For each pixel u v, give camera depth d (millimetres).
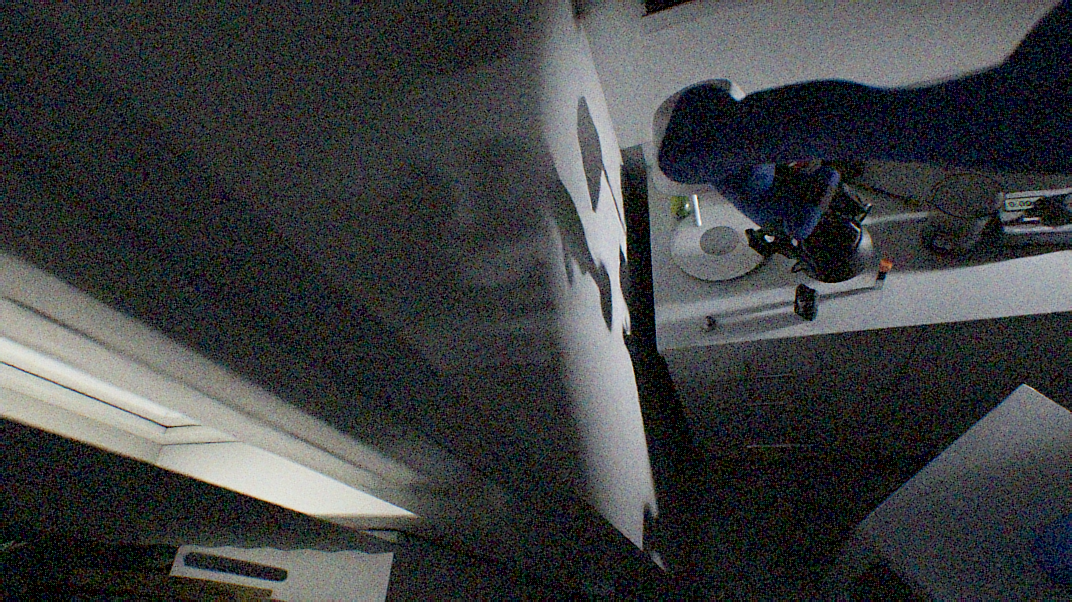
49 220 249
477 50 501
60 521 798
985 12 956
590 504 667
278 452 574
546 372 572
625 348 1029
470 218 440
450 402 409
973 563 730
